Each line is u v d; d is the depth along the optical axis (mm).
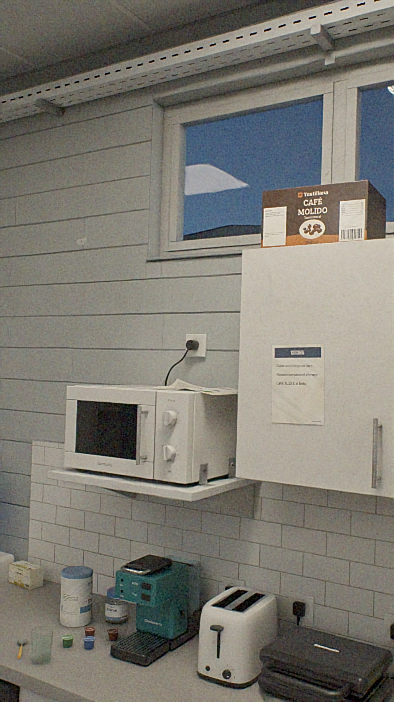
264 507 2127
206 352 2278
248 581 2148
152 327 2405
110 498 2466
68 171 2656
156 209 2473
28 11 2329
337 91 2134
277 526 2100
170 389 1963
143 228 2443
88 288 2576
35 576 2516
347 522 1979
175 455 1849
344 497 1986
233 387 2216
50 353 2672
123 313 2479
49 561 2620
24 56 2672
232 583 2169
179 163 2458
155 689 1760
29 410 2725
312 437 1717
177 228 2453
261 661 1757
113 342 2500
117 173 2519
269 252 1803
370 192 1749
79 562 2536
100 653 1968
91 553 2506
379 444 1623
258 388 1806
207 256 2290
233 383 2217
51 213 2698
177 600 2012
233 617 1794
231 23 2272
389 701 1735
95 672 1846
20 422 2751
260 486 2137
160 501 2345
